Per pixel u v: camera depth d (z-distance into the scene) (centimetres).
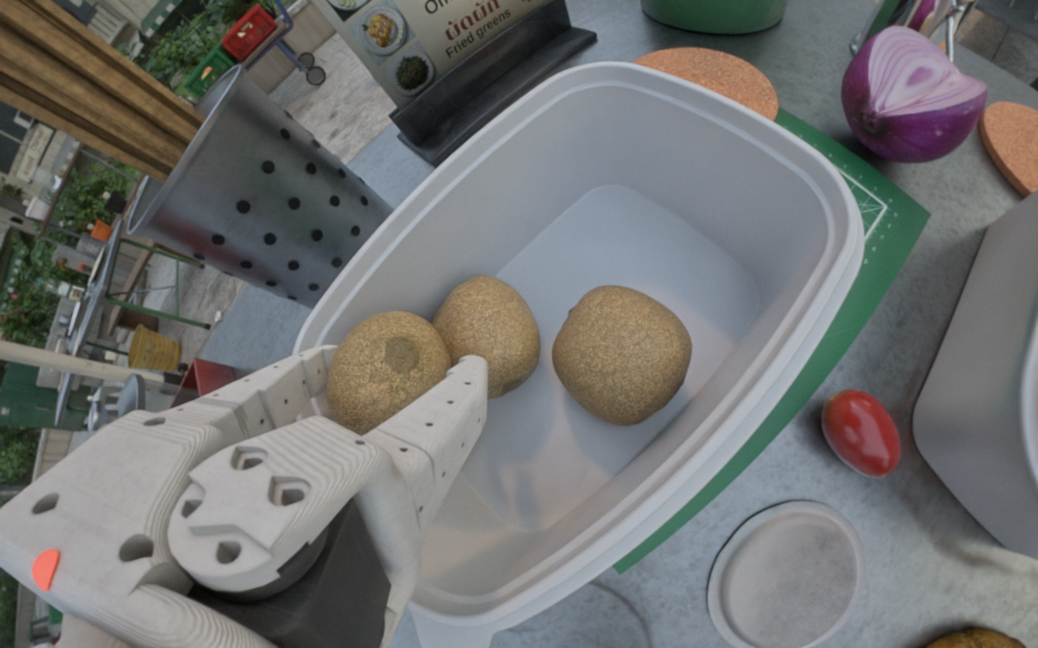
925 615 6.9
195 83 117.2
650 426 13.0
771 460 11.4
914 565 7.8
